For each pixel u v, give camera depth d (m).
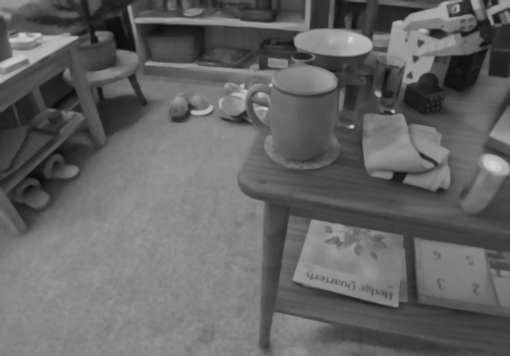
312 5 1.437
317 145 0.410
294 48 1.634
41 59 0.961
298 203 0.397
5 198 0.934
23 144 1.109
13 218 0.971
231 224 1.035
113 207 1.096
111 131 1.437
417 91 0.510
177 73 1.802
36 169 1.194
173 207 1.093
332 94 0.376
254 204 1.096
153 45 1.746
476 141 0.462
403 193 0.387
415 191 0.389
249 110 0.427
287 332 0.778
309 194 0.391
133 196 1.134
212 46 1.932
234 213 1.069
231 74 1.719
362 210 0.378
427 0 1.319
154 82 1.779
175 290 0.868
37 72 0.979
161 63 1.800
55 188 1.171
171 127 1.443
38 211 1.085
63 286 0.871
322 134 0.400
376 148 0.417
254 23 1.503
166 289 0.870
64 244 0.981
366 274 0.678
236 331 0.782
